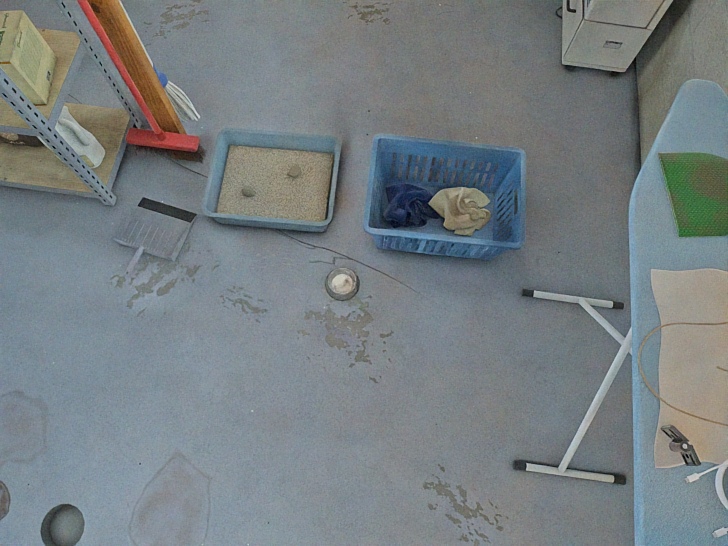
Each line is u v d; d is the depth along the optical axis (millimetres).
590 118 2304
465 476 1815
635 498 995
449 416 1881
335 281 2039
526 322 1997
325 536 1749
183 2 2504
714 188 1190
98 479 1800
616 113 2314
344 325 1987
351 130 2272
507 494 1796
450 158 2016
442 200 2132
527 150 2247
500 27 2468
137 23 2460
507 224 2131
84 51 1798
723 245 1152
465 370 1936
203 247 2087
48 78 1690
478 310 2011
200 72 2368
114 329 1975
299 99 2323
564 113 2311
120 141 2130
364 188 2180
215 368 1930
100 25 1467
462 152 1979
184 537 1743
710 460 1002
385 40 2436
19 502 1772
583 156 2240
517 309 2014
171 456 1828
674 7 2104
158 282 2036
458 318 2000
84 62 2384
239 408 1884
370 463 1827
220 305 2009
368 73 2372
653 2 1971
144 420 1867
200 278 2045
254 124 2278
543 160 2231
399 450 1842
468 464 1828
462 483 1807
